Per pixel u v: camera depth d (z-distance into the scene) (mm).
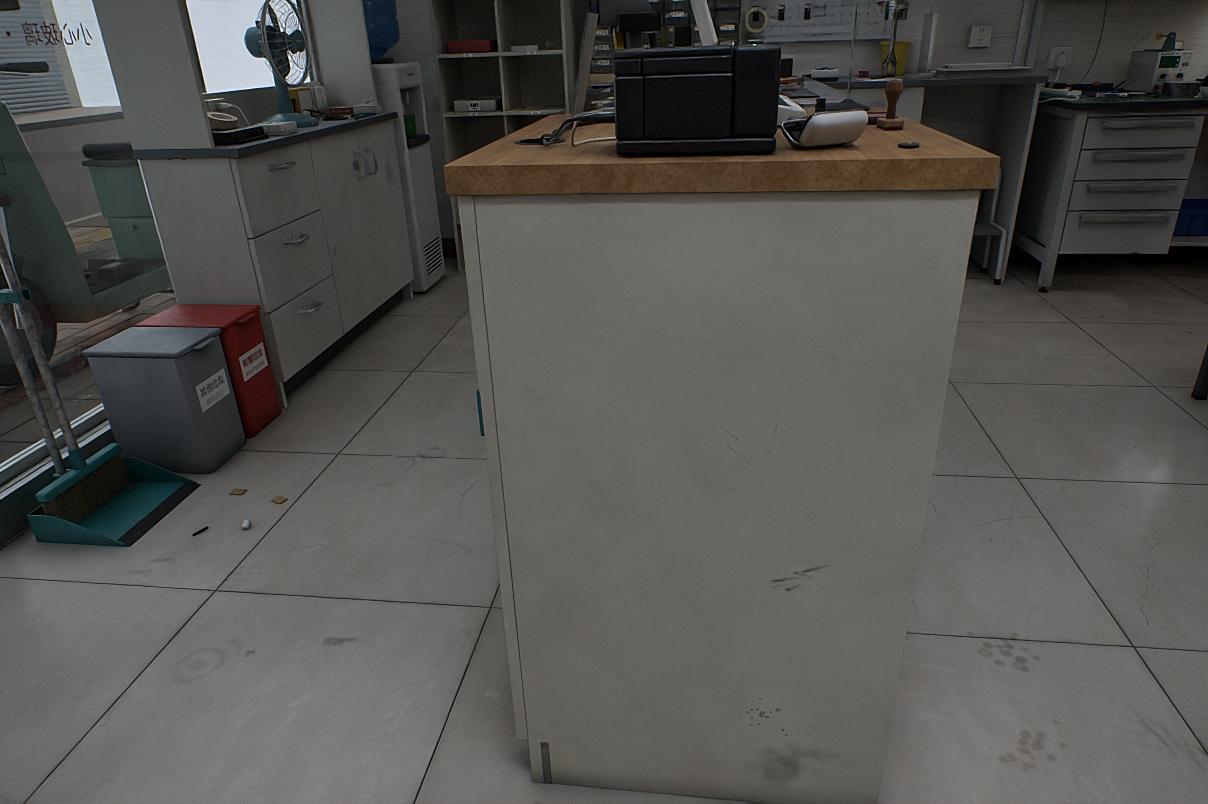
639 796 1165
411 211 3411
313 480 2059
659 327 856
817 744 1084
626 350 873
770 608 997
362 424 2358
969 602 1534
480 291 866
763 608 998
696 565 984
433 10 3400
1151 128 2989
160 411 2038
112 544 1810
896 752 1221
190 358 2005
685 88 780
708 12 992
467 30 3716
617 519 970
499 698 1349
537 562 1015
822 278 810
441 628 1517
